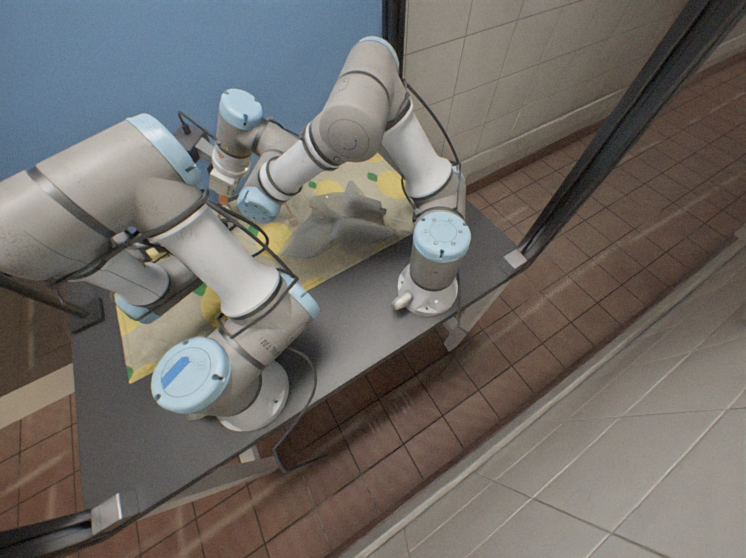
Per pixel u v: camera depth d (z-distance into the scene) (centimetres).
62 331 140.2
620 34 139.7
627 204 174.9
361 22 62.4
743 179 184.2
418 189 47.9
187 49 50.5
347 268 64.7
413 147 42.4
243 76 58.2
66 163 22.7
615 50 147.8
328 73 66.8
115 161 23.9
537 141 174.0
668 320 94.7
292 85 64.5
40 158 50.6
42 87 44.5
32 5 38.5
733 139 205.0
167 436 48.5
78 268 26.5
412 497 97.0
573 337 133.8
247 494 106.2
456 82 108.9
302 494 105.9
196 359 34.6
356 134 30.7
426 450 112.3
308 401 46.0
